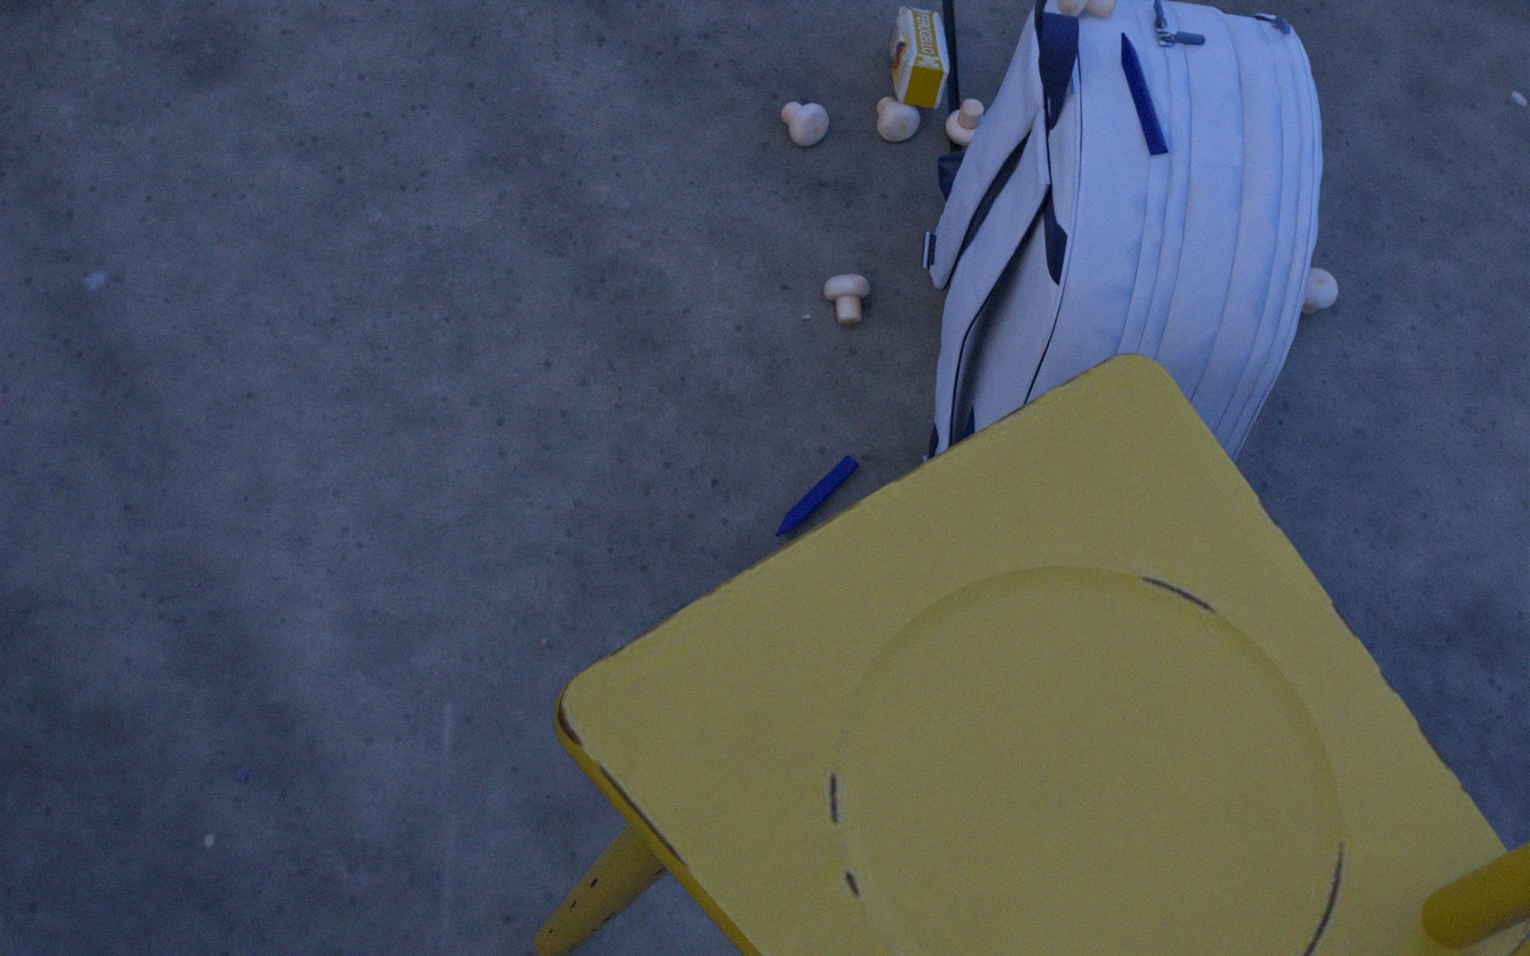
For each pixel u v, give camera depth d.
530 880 1.679
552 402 1.867
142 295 1.861
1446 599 1.897
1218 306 1.598
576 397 1.872
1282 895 1.262
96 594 1.734
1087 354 1.620
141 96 1.952
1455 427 1.980
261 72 1.980
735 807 1.240
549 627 1.775
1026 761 1.280
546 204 1.956
